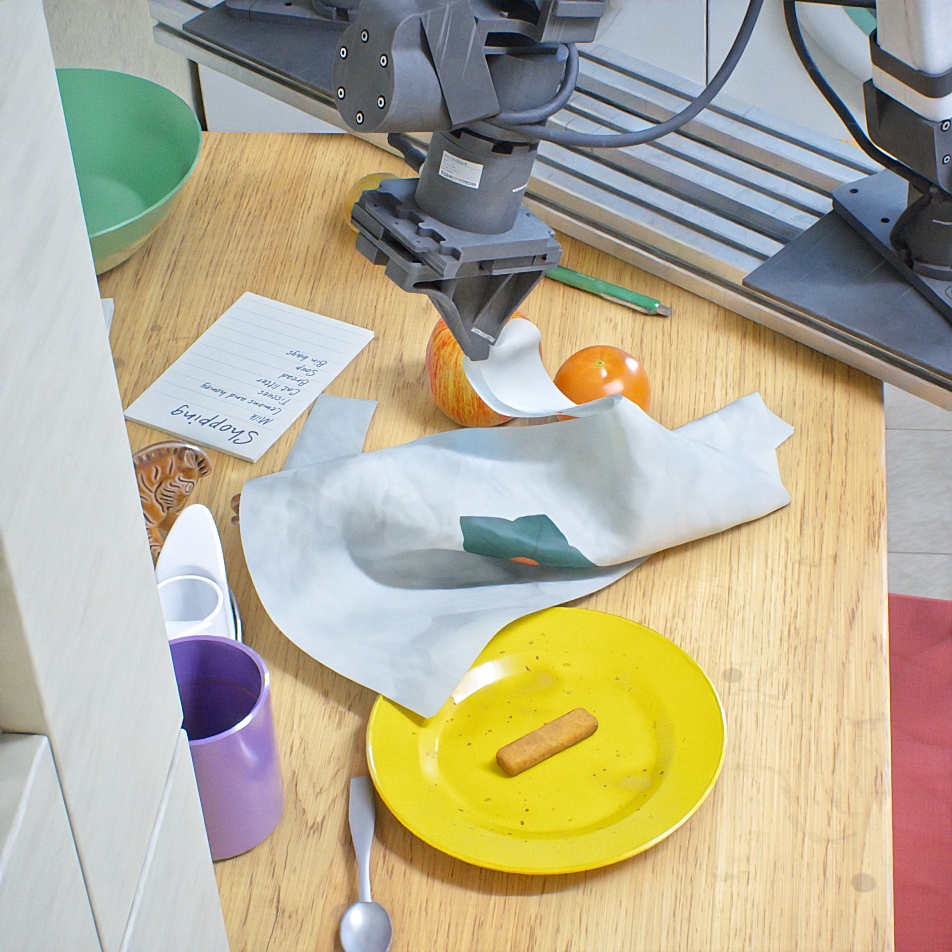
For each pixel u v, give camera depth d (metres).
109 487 0.429
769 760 1.365
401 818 1.323
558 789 1.351
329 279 1.732
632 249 1.712
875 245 1.640
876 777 1.351
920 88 1.482
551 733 1.368
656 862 1.315
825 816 1.332
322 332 1.679
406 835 1.340
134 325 1.705
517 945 1.279
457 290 1.376
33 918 0.393
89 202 1.809
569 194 1.727
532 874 1.314
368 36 1.251
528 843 1.313
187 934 0.496
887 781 1.349
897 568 2.544
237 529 1.538
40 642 0.392
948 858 1.669
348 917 1.293
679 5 2.742
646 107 1.815
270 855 1.335
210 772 1.285
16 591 0.379
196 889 0.503
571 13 1.255
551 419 1.601
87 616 0.418
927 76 1.469
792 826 1.328
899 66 1.488
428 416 1.611
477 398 1.567
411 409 1.617
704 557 1.493
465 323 1.398
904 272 1.615
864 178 1.687
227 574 1.507
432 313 1.695
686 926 1.282
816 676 1.412
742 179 1.727
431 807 1.335
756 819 1.334
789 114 2.818
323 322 1.687
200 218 1.799
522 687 1.412
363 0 1.254
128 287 1.739
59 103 0.394
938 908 1.638
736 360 1.635
